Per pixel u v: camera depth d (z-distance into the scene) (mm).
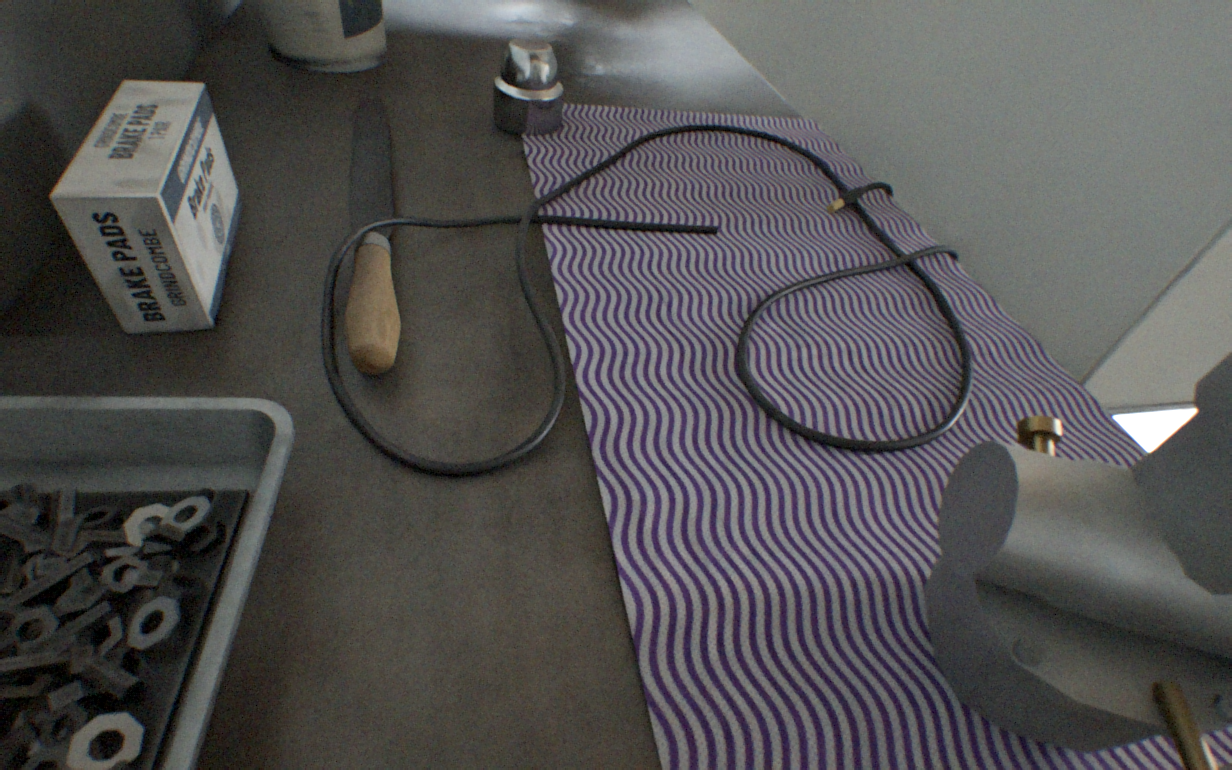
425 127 521
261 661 211
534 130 527
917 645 243
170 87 340
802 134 615
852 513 286
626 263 409
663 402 321
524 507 268
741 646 234
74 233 268
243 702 201
